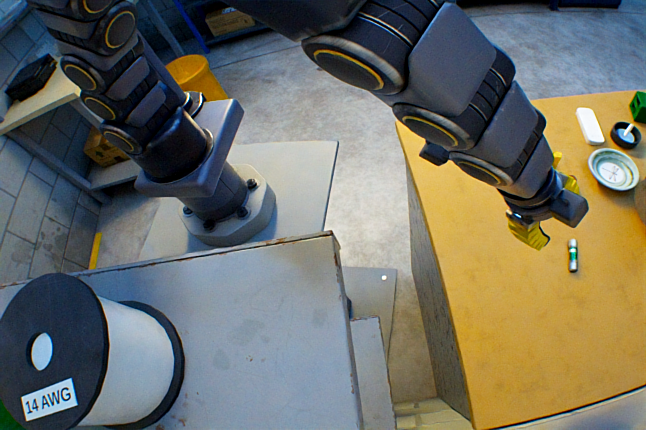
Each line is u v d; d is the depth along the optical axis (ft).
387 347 4.567
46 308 0.539
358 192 5.889
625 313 1.373
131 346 0.565
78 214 6.424
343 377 0.605
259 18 0.390
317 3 0.343
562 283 1.528
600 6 7.199
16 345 0.516
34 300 0.555
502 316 1.529
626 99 1.939
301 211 2.013
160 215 2.235
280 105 7.368
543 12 7.443
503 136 0.552
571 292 1.496
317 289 0.698
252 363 0.651
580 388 1.276
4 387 0.477
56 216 5.829
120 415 0.546
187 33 9.877
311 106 7.145
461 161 0.669
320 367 0.622
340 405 0.581
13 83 4.607
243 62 8.571
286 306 0.694
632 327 1.331
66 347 0.492
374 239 5.423
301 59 8.080
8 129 4.595
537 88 6.204
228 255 0.779
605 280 1.475
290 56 8.246
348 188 5.968
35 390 0.463
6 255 4.569
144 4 6.698
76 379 0.460
